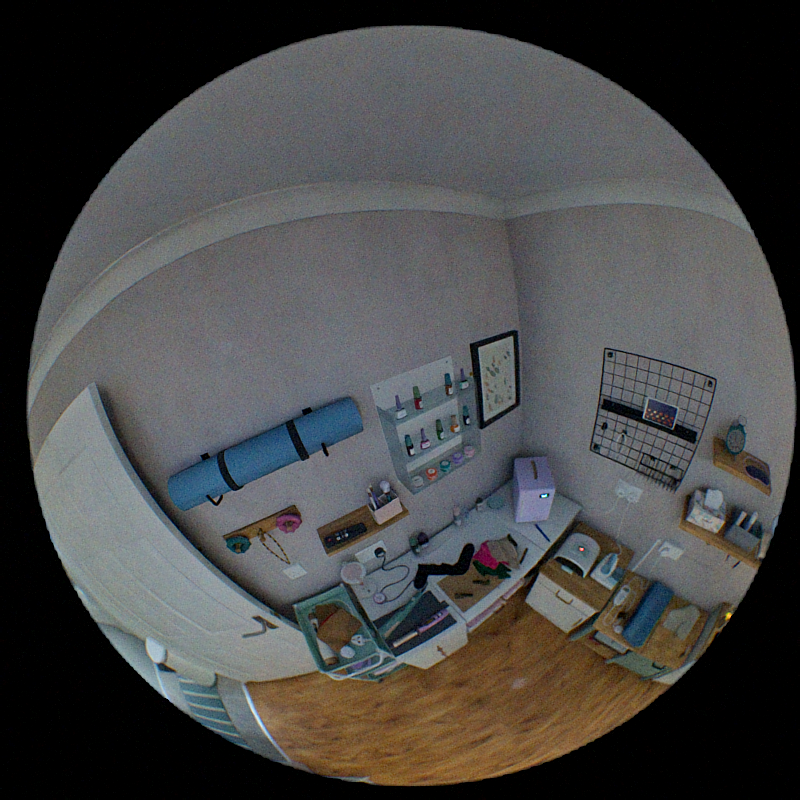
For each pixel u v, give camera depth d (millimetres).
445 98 176
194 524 569
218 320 502
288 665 783
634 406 739
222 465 508
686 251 316
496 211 835
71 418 161
